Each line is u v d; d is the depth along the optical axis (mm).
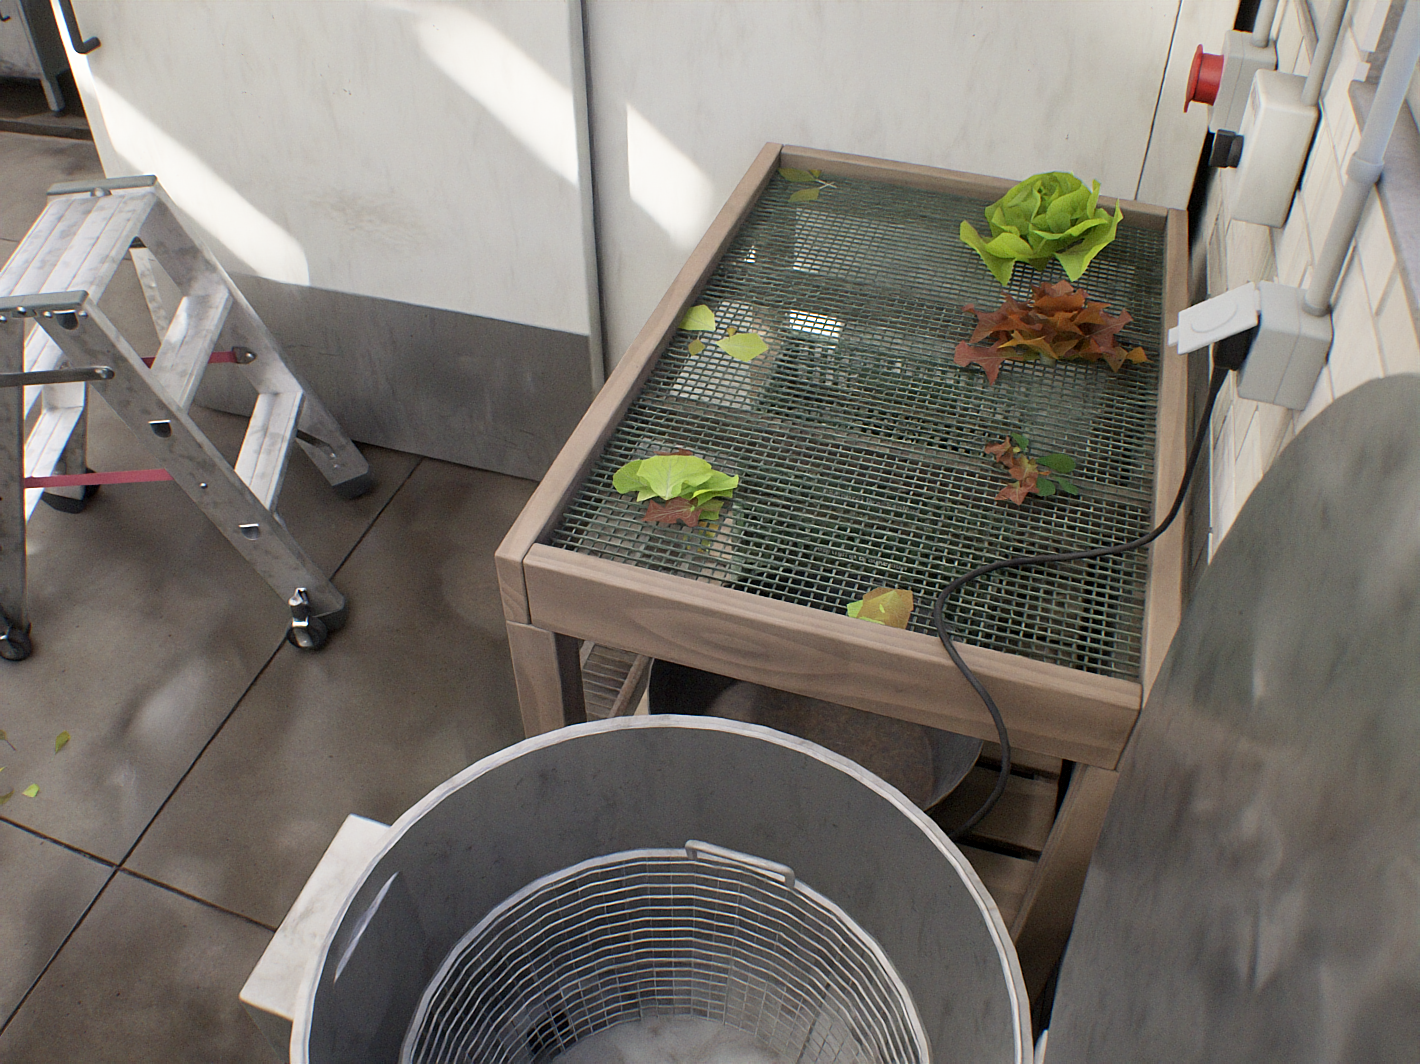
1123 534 1184
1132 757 850
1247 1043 484
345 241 2272
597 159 2047
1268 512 699
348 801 1963
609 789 1154
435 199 2135
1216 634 734
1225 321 917
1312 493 628
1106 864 823
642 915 1338
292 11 1960
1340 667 519
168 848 1888
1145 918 691
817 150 1773
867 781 1041
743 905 1301
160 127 2227
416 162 2093
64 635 2237
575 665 1280
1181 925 623
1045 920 1248
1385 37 920
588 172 2040
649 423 1327
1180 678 788
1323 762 505
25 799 1953
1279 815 537
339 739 2058
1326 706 522
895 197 1713
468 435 2518
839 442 1295
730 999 1387
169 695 2129
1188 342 933
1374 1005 389
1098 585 2241
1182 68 1619
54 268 1816
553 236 2106
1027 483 1219
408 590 2326
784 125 1891
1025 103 1734
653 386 1377
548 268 2158
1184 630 815
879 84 1792
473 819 1086
